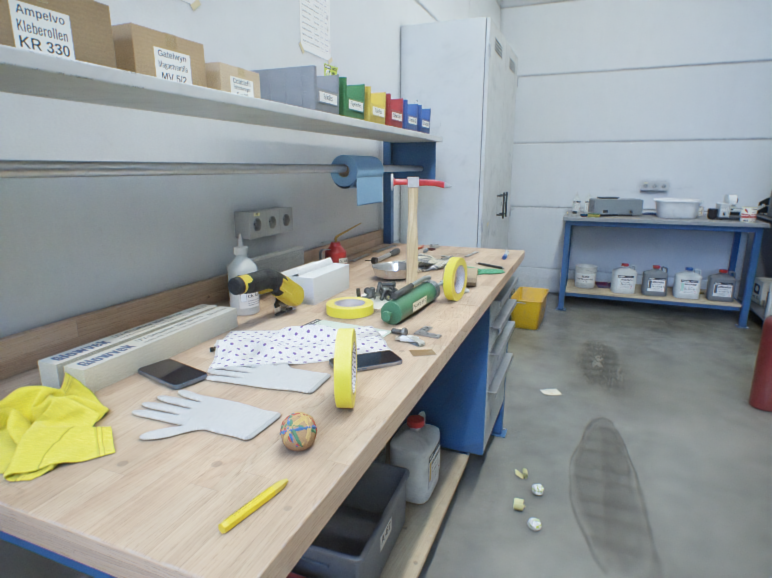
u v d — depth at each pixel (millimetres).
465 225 2566
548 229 5045
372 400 793
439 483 1757
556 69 4698
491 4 4357
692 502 1924
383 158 2347
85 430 669
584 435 2407
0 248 866
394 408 767
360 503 1616
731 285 4098
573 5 4533
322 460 630
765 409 2639
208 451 650
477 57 2365
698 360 3347
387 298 1380
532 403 2734
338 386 710
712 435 2407
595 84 4607
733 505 1907
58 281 967
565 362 3312
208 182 1323
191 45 915
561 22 4598
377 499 1590
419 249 2266
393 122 1751
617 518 1836
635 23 4389
